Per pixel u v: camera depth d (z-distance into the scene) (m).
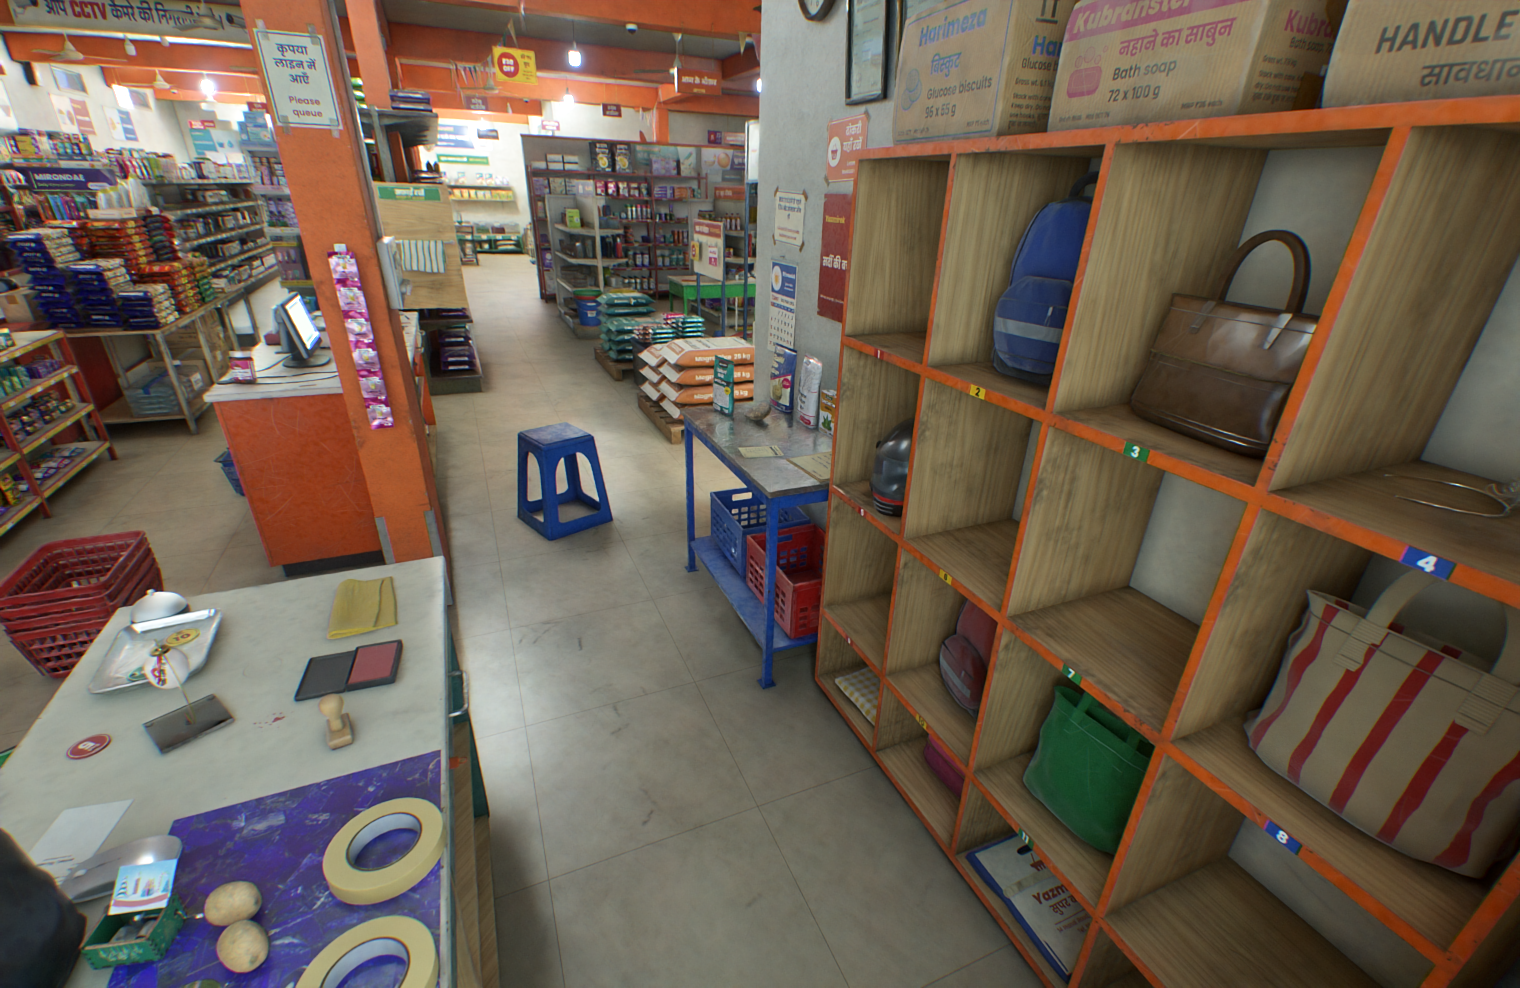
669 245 10.818
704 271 5.883
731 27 6.448
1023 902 1.652
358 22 5.395
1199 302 1.140
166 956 0.736
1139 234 1.154
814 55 2.503
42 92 9.889
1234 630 1.062
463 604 2.903
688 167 10.489
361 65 5.507
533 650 2.628
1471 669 0.884
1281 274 1.205
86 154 6.390
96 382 4.763
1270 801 1.029
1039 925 1.601
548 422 5.171
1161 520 1.488
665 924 1.671
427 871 0.826
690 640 2.710
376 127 4.851
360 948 0.725
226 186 11.222
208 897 0.752
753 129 5.833
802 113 2.645
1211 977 1.242
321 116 2.069
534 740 2.204
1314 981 1.242
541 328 8.570
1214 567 1.396
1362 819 0.971
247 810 0.905
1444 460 1.043
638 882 1.768
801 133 2.675
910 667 2.002
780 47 2.726
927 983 1.566
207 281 5.439
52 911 0.697
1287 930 1.327
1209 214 1.199
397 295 2.395
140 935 0.736
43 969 0.675
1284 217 1.187
